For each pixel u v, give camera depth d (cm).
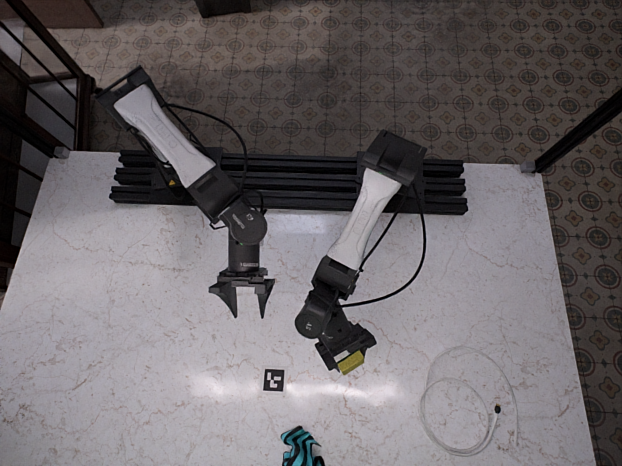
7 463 83.6
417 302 93.4
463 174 105.2
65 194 105.9
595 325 159.7
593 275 166.9
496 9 221.2
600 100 198.0
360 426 84.4
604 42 210.9
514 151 188.9
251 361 89.6
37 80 191.0
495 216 100.7
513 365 88.0
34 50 218.4
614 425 146.9
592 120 81.7
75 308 94.9
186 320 93.2
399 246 98.5
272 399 86.6
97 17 216.7
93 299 95.5
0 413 87.1
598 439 145.4
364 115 198.4
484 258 96.9
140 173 103.6
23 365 90.5
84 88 190.5
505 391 86.2
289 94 204.1
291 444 79.2
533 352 88.9
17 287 97.1
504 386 86.5
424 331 91.0
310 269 96.9
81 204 104.7
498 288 94.2
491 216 100.7
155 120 57.0
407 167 55.2
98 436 84.9
